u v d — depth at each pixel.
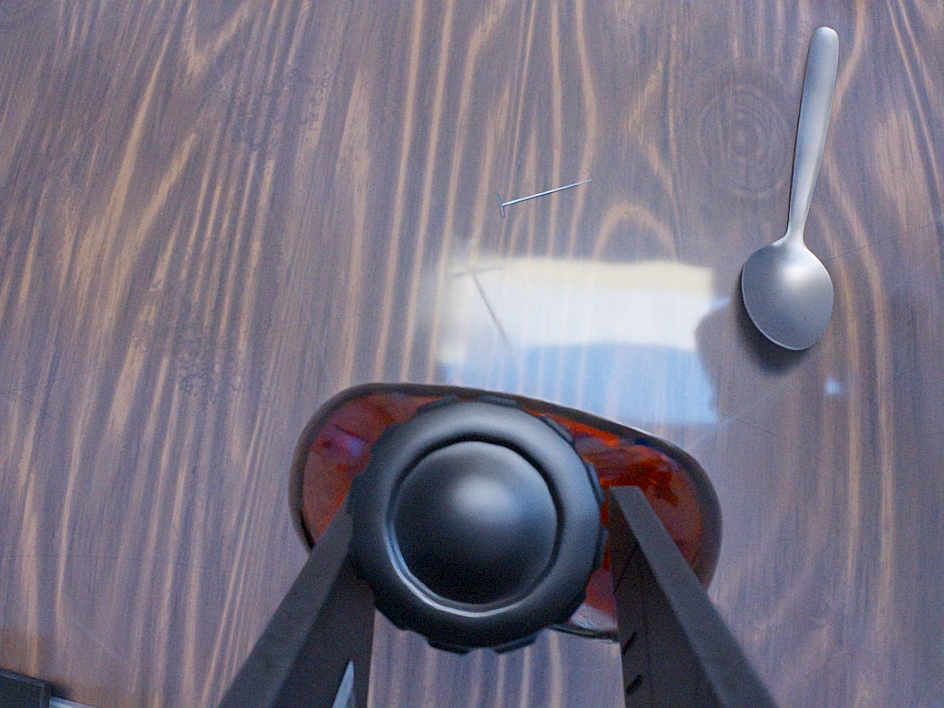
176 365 0.312
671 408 0.287
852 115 0.309
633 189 0.310
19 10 0.373
